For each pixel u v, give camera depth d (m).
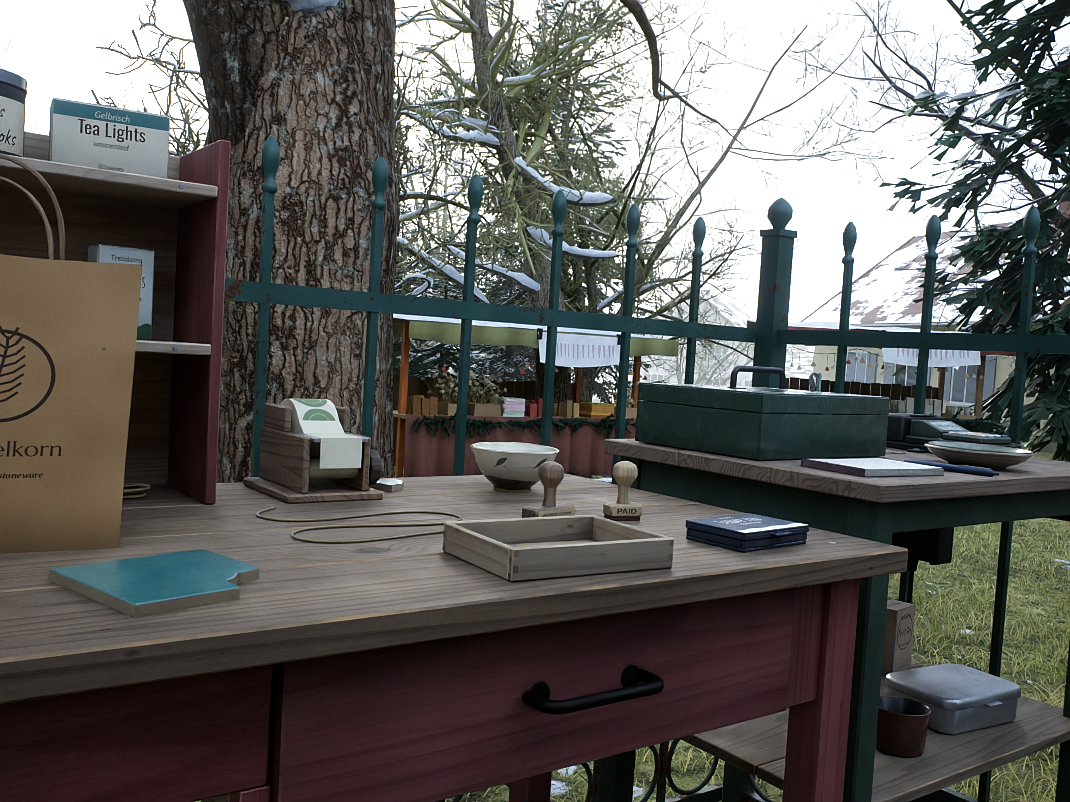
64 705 0.597
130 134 1.038
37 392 0.783
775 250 2.170
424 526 1.013
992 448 1.465
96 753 0.610
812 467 1.254
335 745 0.697
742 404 1.325
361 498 1.153
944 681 1.512
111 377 0.814
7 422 0.773
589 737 0.840
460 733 0.760
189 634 0.603
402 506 1.130
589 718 0.838
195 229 1.106
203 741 0.650
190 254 1.120
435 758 0.748
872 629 1.160
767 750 1.341
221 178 1.046
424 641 0.701
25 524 0.790
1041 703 1.607
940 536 1.778
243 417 2.619
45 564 0.757
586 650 0.830
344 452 1.131
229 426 2.637
